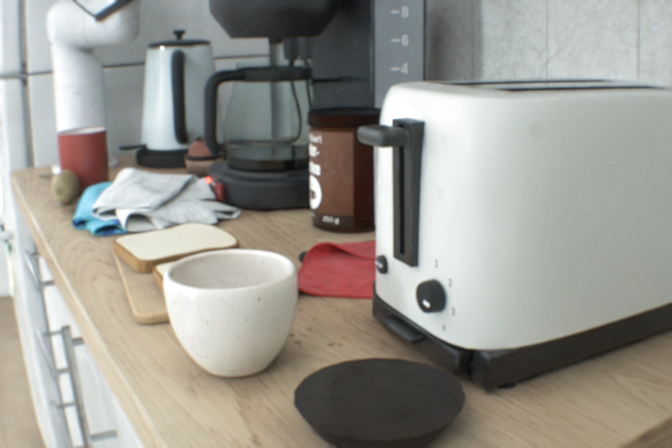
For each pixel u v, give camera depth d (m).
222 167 0.983
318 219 0.815
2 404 2.137
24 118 1.288
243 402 0.436
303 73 0.915
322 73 1.040
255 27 0.865
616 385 0.441
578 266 0.441
